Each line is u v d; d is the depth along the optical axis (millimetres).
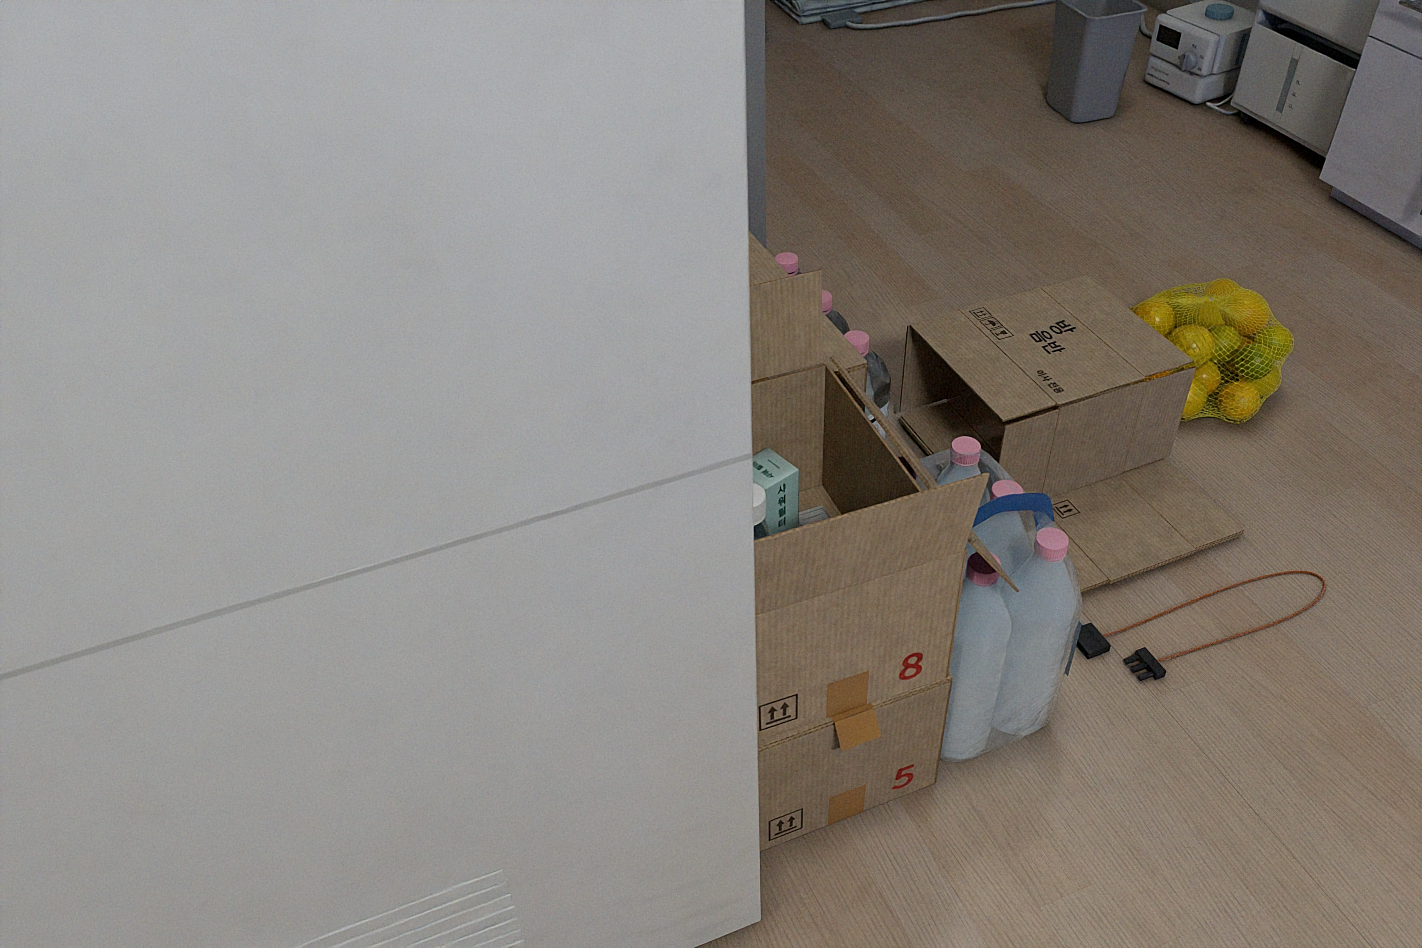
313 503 706
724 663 964
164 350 609
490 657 852
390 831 935
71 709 734
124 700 746
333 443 685
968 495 1059
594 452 766
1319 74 2443
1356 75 2250
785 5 3340
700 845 1134
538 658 872
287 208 587
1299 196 2452
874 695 1252
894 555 1096
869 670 1218
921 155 2657
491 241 642
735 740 1042
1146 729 1469
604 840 1063
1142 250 2316
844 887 1325
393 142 586
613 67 606
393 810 920
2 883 806
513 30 574
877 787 1373
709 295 722
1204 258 2285
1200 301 1936
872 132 2754
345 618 774
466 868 1007
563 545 809
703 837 1127
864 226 2429
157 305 593
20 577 661
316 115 564
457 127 594
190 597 715
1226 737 1455
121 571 684
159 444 642
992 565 1177
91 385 606
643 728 978
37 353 584
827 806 1356
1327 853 1333
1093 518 1732
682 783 1053
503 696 884
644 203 663
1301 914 1280
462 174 611
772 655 1142
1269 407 1935
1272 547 1696
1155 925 1277
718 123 649
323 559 736
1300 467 1822
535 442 742
